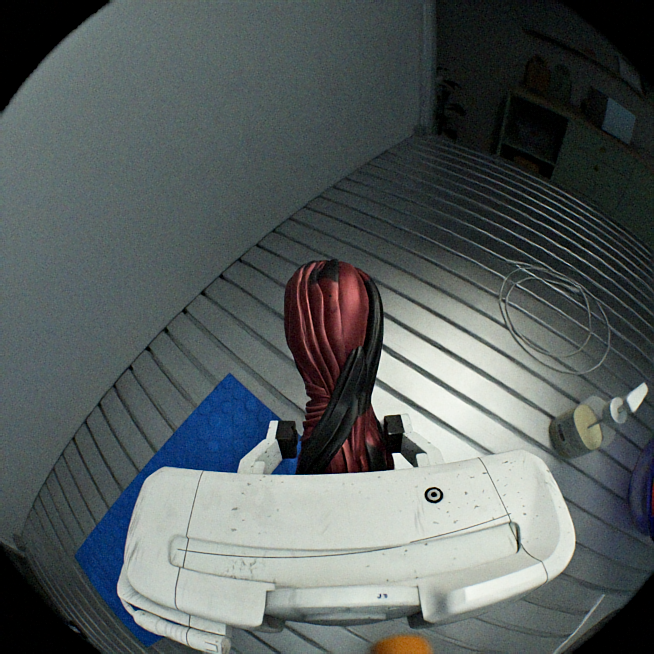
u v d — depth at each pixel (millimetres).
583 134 1028
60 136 195
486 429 385
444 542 91
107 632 181
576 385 396
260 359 478
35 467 332
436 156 789
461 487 111
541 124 1444
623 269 516
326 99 527
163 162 358
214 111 369
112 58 176
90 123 223
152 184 364
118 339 447
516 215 624
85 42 109
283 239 625
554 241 572
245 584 78
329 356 166
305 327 172
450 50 1490
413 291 522
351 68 512
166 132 330
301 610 68
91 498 353
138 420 433
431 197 680
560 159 1272
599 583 194
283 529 101
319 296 168
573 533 71
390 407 419
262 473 135
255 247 620
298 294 180
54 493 347
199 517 103
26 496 303
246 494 116
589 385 391
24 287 251
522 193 677
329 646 237
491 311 487
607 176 1090
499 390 413
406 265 556
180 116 330
